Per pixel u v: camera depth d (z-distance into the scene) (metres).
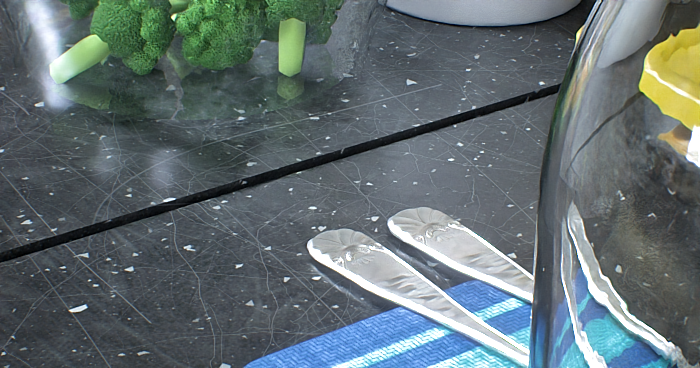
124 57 0.719
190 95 0.721
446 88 0.737
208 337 0.563
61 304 0.576
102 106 0.709
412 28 0.792
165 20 0.711
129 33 0.709
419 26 0.794
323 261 0.602
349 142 0.689
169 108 0.710
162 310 0.576
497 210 0.645
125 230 0.621
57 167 0.661
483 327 0.560
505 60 0.765
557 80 0.748
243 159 0.673
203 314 0.575
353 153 0.688
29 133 0.685
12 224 0.622
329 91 0.730
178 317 0.573
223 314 0.575
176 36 0.774
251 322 0.572
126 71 0.740
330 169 0.668
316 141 0.689
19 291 0.582
